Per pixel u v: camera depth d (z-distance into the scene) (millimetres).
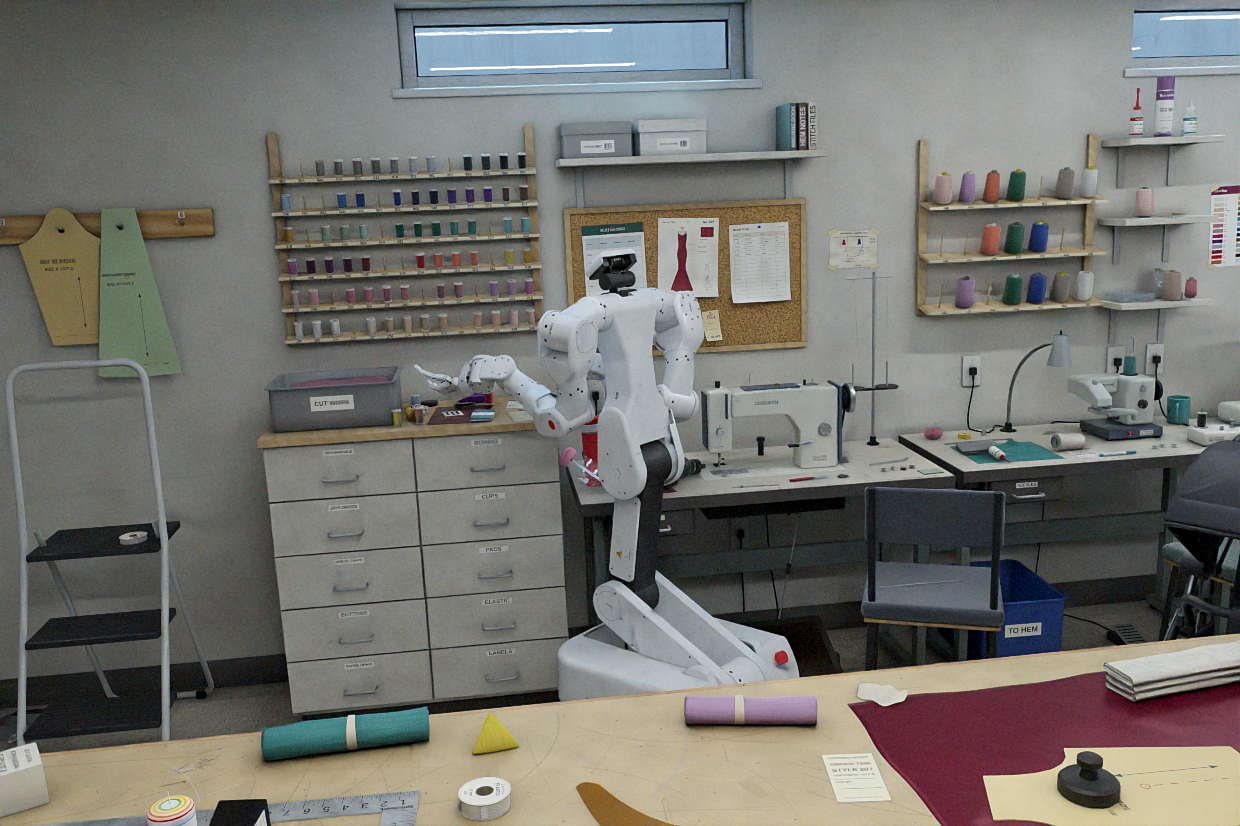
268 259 3622
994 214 3940
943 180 3774
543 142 3669
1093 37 3859
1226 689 1673
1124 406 3840
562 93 3640
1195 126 3873
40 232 3468
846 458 3714
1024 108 3876
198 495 3746
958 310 3880
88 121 3462
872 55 3764
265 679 3906
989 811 1378
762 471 3602
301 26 3492
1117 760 1482
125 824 1424
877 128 3817
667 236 3777
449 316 3742
